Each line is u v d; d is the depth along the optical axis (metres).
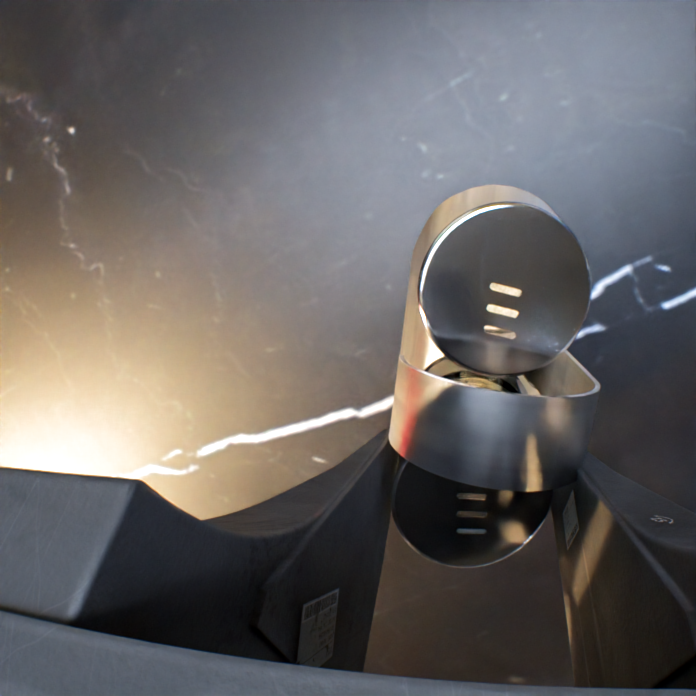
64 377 0.278
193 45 0.233
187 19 0.232
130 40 0.238
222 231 0.247
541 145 0.215
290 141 0.234
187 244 0.251
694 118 0.201
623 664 0.075
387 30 0.217
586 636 0.098
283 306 0.248
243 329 0.254
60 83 0.249
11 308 0.277
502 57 0.211
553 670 0.256
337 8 0.219
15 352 0.282
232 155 0.239
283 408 0.257
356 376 0.247
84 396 0.278
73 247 0.263
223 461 0.268
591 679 0.093
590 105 0.208
